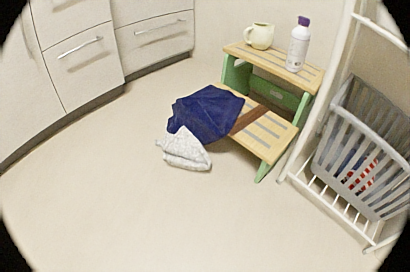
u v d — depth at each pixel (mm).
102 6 537
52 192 525
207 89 678
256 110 606
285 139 530
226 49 626
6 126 463
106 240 446
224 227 494
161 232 480
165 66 1080
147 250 440
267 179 596
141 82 968
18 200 469
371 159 326
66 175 580
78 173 591
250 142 523
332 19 457
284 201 541
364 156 525
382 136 487
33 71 475
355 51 452
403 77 337
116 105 843
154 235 472
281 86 783
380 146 283
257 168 625
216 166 632
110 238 452
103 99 845
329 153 434
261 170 538
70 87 635
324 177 488
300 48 462
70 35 518
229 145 691
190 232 483
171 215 516
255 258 428
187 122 622
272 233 474
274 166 629
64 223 457
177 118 654
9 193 477
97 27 579
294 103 710
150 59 928
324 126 675
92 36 587
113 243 443
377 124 491
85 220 478
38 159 616
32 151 642
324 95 336
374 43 379
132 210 519
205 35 967
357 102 489
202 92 665
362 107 480
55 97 603
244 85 825
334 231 452
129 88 934
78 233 444
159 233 477
